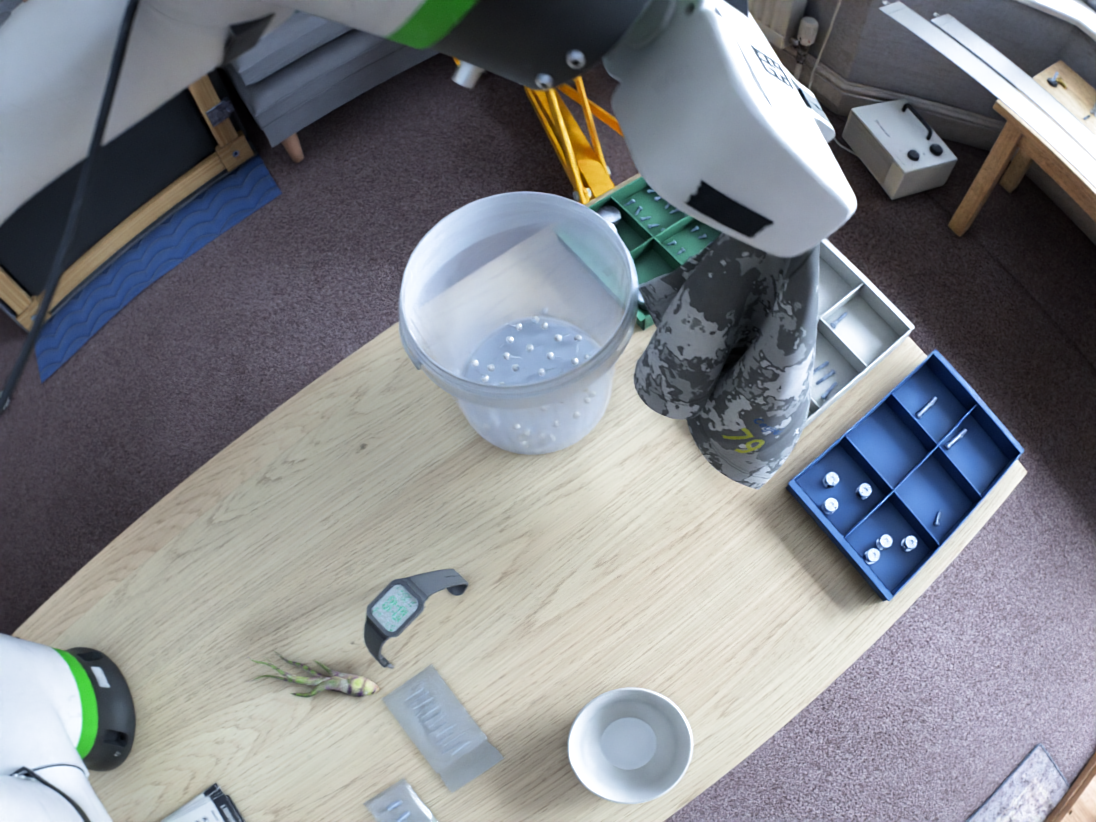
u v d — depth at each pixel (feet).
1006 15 4.363
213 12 0.659
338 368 2.560
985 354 4.942
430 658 2.163
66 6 0.600
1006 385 4.841
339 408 2.497
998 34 4.578
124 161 4.722
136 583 2.223
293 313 5.084
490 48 0.704
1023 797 3.630
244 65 4.395
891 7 4.407
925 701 3.982
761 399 1.634
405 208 5.447
